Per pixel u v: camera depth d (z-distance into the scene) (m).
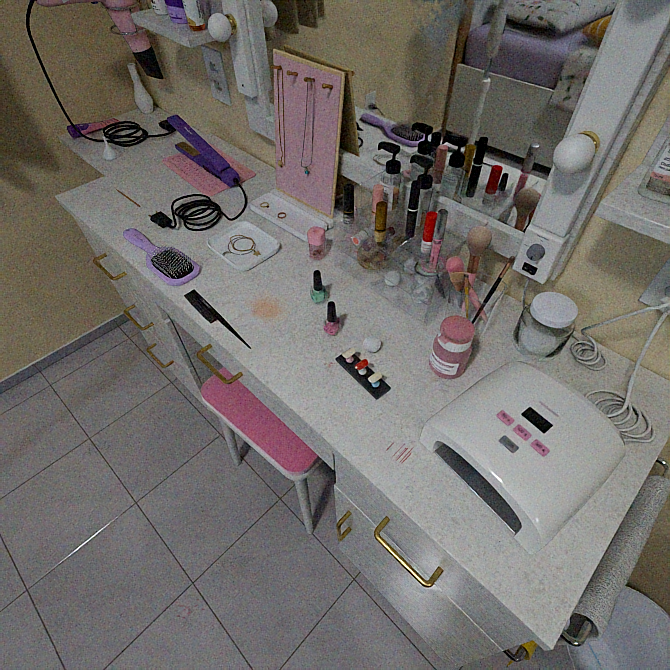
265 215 0.996
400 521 0.650
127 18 1.115
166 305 0.955
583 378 0.712
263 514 1.326
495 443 0.545
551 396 0.589
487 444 0.545
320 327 0.793
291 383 0.716
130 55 1.352
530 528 0.513
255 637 1.133
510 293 0.836
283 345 0.768
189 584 1.212
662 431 0.651
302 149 0.932
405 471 0.617
